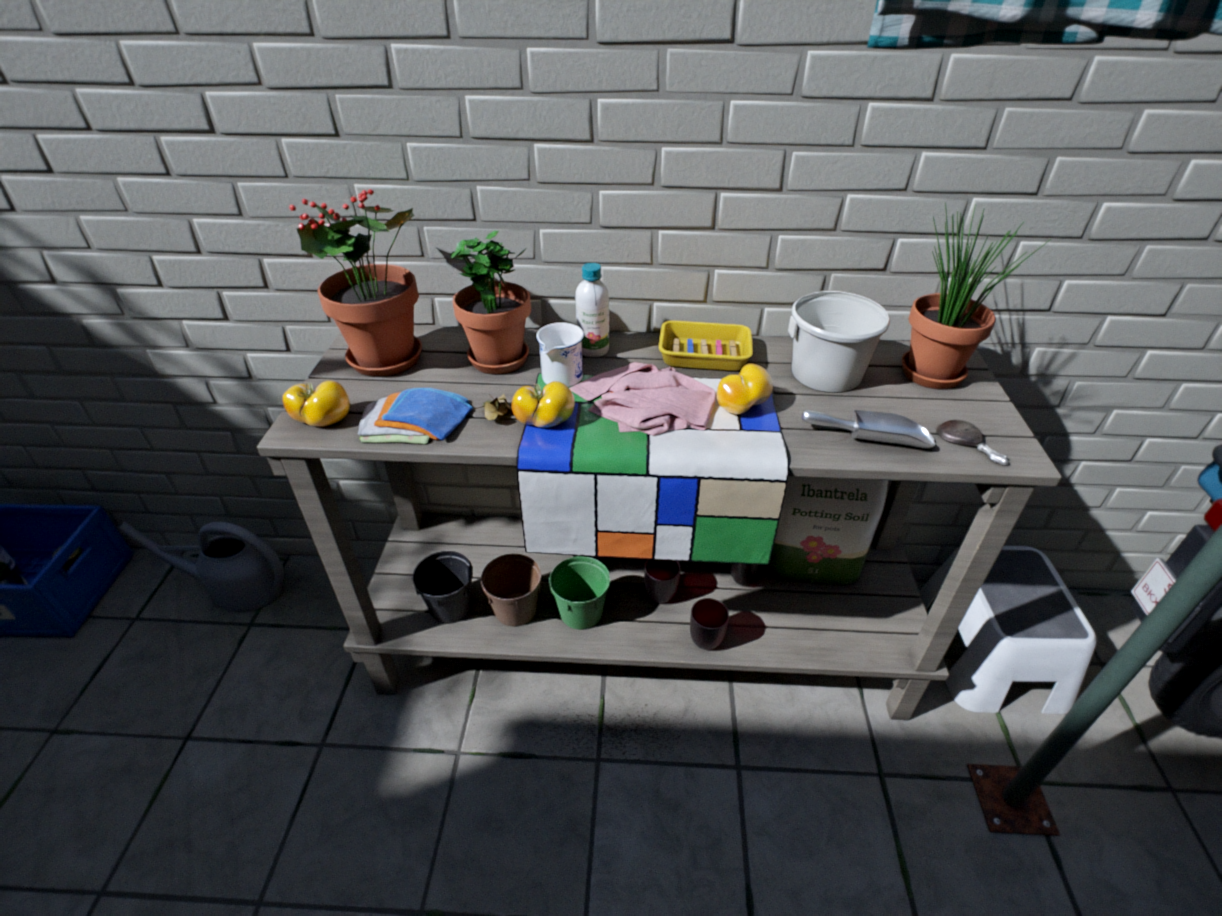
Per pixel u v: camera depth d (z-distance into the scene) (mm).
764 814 1412
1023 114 1127
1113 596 1851
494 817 1403
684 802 1429
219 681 1640
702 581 1625
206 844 1361
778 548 1565
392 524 1841
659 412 1156
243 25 1100
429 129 1189
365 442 1131
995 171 1185
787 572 1606
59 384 1591
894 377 1291
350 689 1625
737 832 1384
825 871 1331
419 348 1317
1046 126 1137
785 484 1098
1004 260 1286
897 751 1517
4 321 1485
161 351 1516
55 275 1410
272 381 1556
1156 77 1083
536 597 1503
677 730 1551
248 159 1236
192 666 1668
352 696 1611
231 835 1374
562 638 1500
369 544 1895
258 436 1663
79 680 1638
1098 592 1858
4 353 1540
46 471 1777
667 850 1358
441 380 1274
